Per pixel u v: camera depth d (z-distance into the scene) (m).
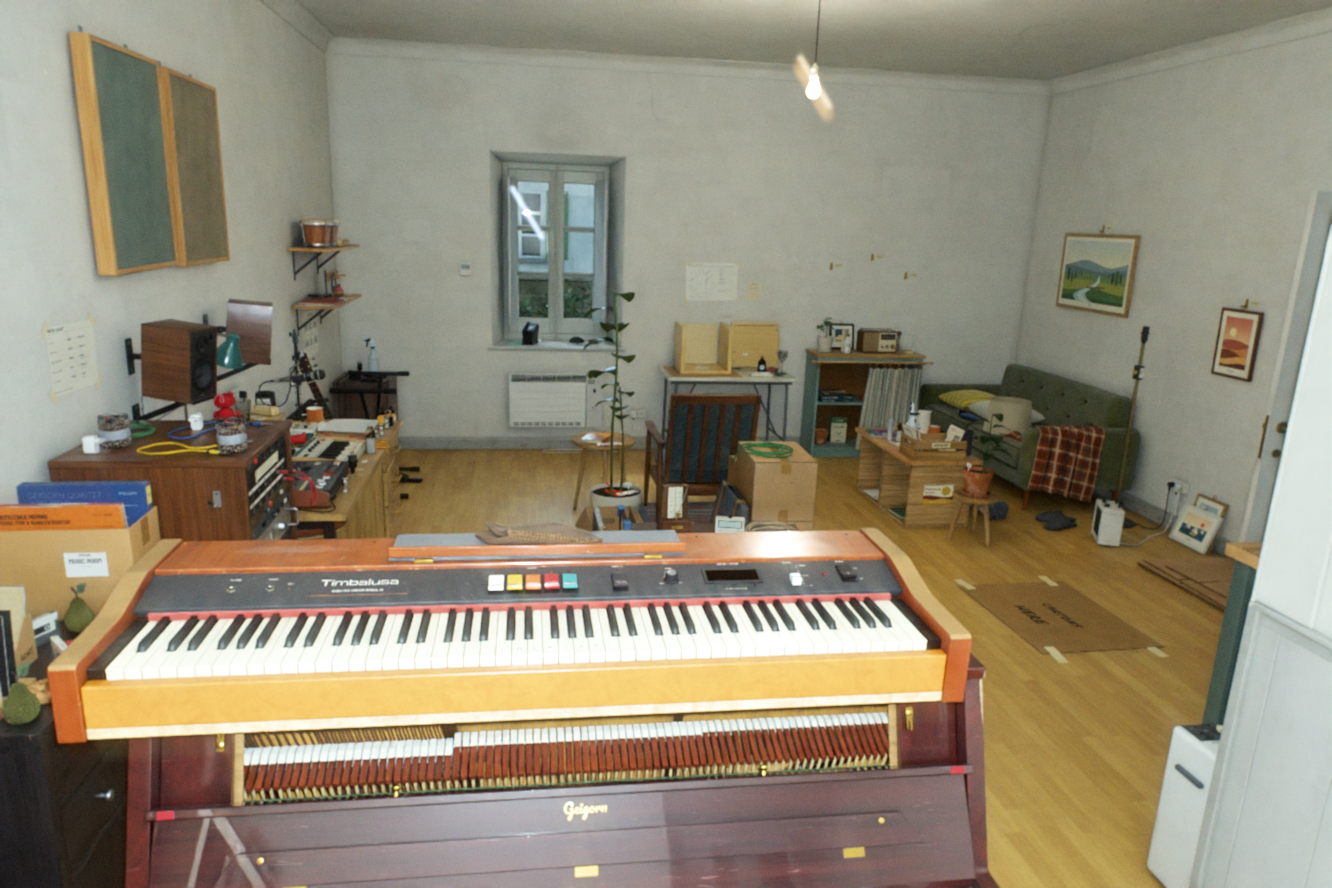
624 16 5.336
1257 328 5.100
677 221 6.992
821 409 7.522
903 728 1.590
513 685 1.326
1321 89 4.716
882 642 1.425
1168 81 5.838
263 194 4.855
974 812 1.563
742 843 1.479
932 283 7.409
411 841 1.421
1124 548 5.439
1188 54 5.624
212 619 1.401
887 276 7.340
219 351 3.431
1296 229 4.872
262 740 1.577
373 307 6.835
